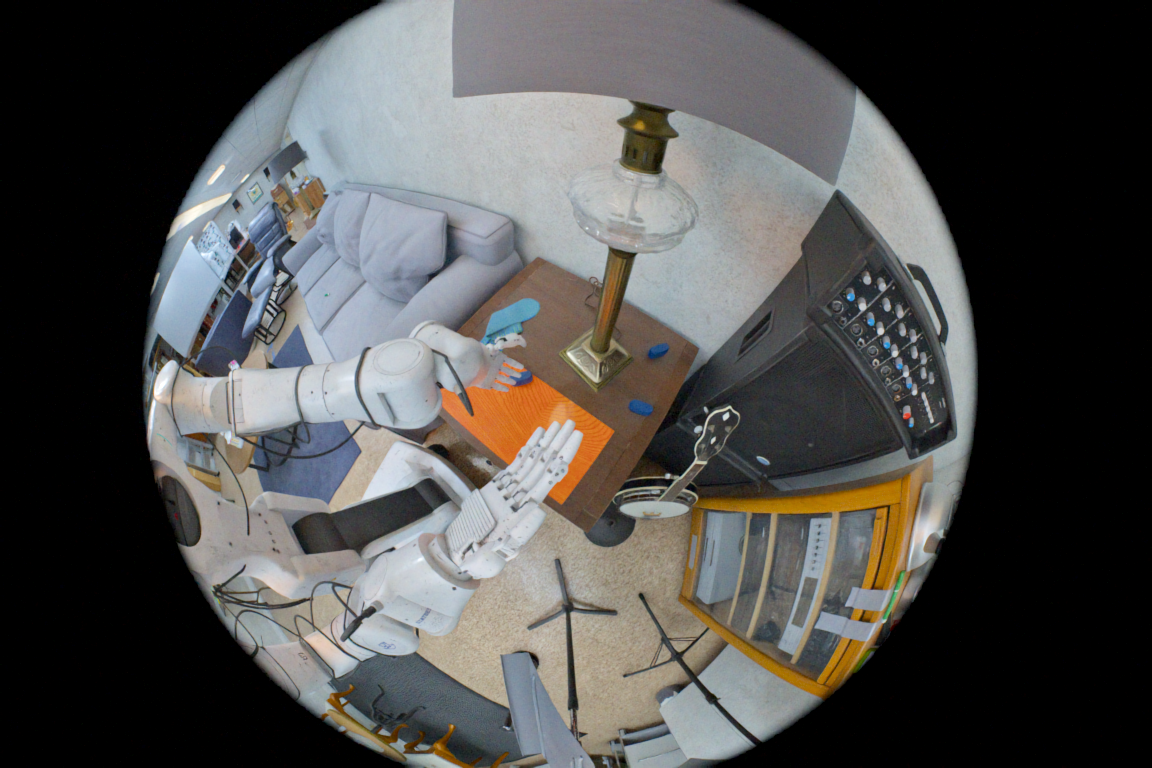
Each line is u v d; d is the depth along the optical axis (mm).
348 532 398
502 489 249
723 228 448
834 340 204
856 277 140
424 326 328
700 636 677
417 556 177
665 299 754
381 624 134
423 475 752
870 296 134
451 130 581
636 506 898
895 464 313
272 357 1437
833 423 301
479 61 64
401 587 154
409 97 452
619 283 424
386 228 733
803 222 291
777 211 321
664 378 708
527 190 704
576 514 575
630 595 912
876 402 189
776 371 372
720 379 544
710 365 711
